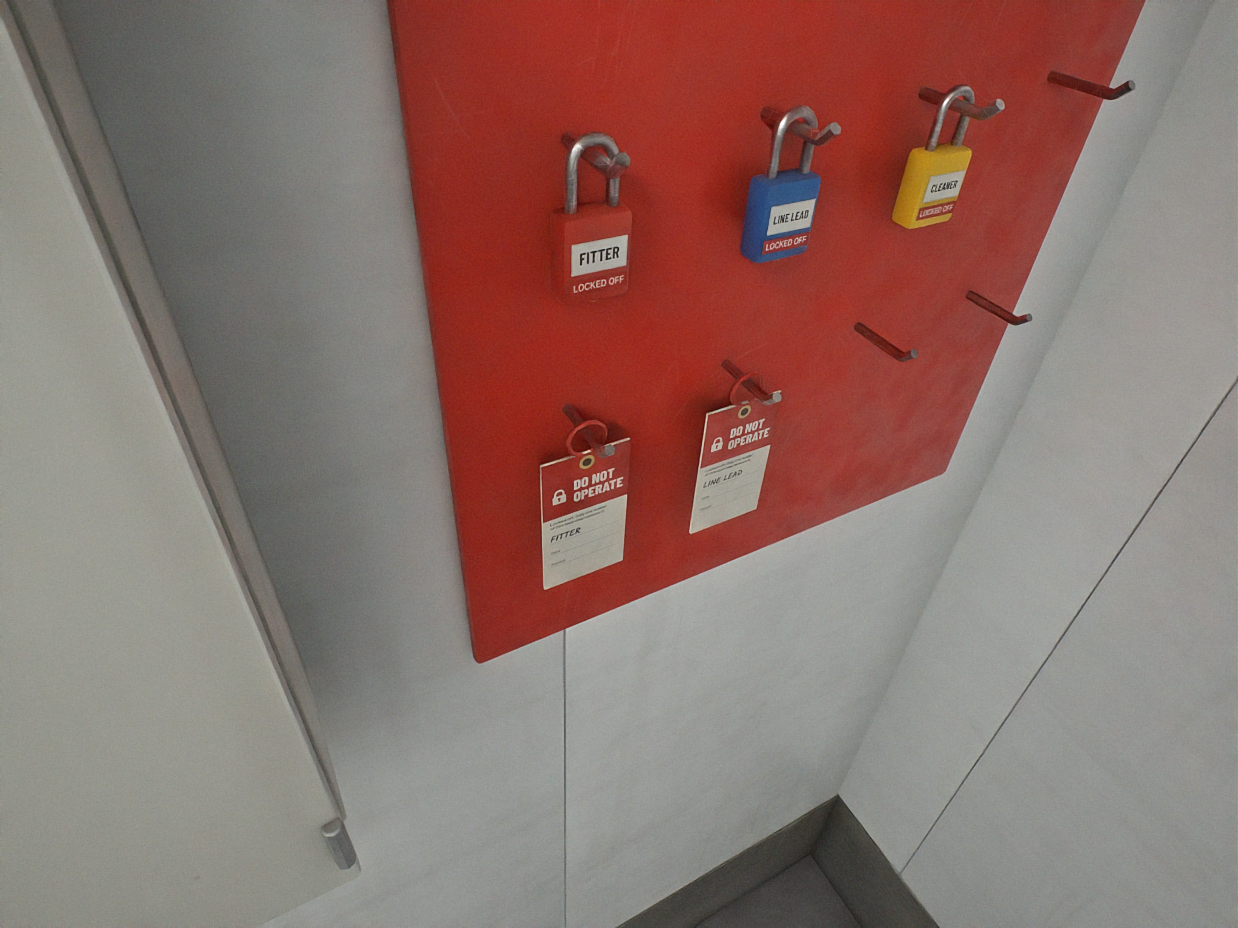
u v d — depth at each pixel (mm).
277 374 377
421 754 634
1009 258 604
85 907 319
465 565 506
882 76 434
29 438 199
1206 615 695
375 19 308
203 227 322
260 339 362
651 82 367
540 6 323
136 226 292
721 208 433
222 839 337
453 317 390
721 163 415
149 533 232
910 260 544
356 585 486
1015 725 936
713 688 837
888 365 609
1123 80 565
